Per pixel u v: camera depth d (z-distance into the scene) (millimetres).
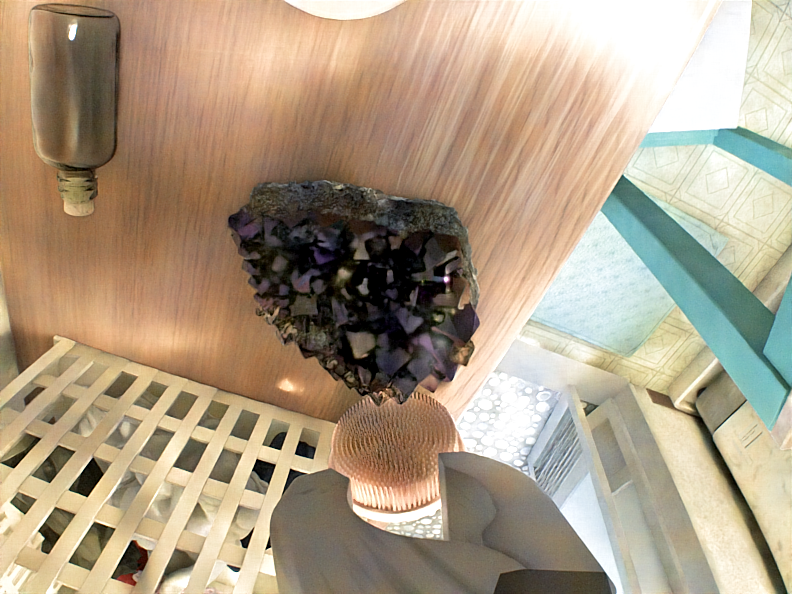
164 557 205
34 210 254
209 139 224
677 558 900
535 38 187
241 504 247
